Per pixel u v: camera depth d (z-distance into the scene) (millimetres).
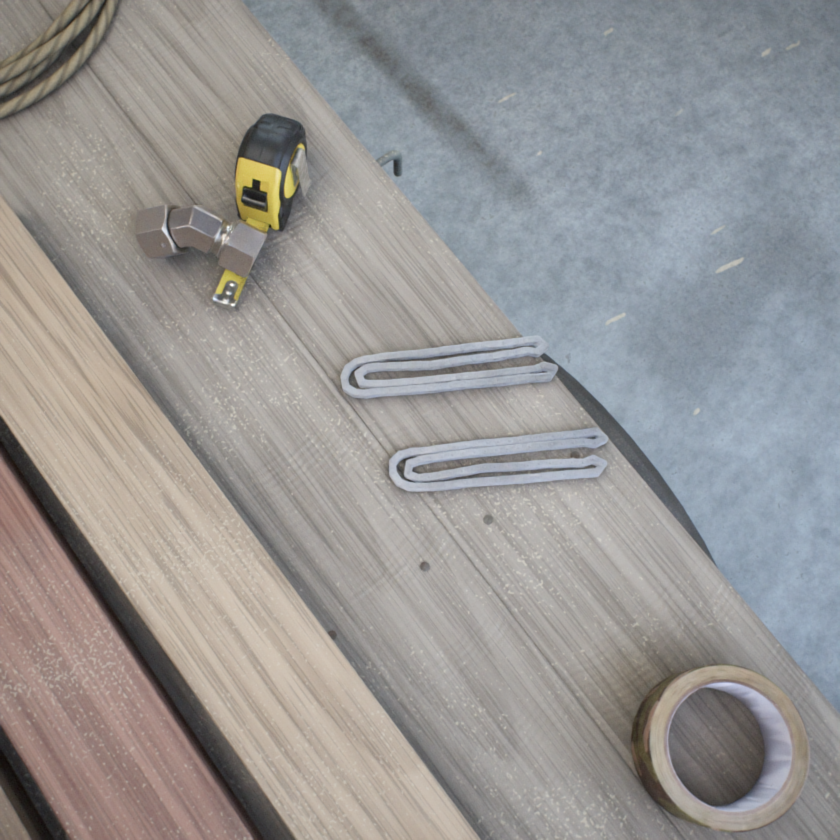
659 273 1442
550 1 1573
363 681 712
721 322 1421
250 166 760
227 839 644
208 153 832
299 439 763
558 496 752
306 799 652
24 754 658
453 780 694
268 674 674
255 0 1568
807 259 1451
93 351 738
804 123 1515
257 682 672
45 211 815
